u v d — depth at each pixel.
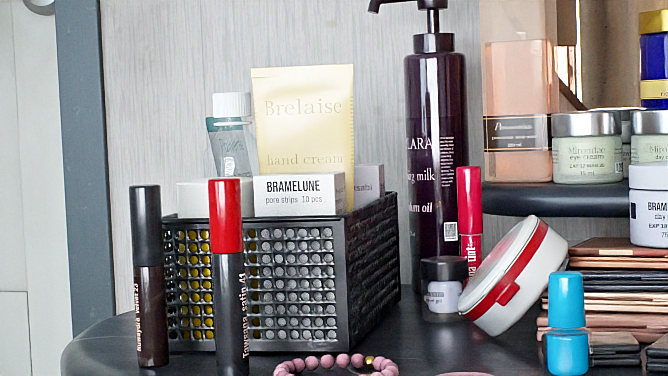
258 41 1.037
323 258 0.706
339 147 0.774
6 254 1.255
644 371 0.631
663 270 0.717
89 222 1.102
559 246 0.720
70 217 1.109
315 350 0.711
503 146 0.874
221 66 1.051
